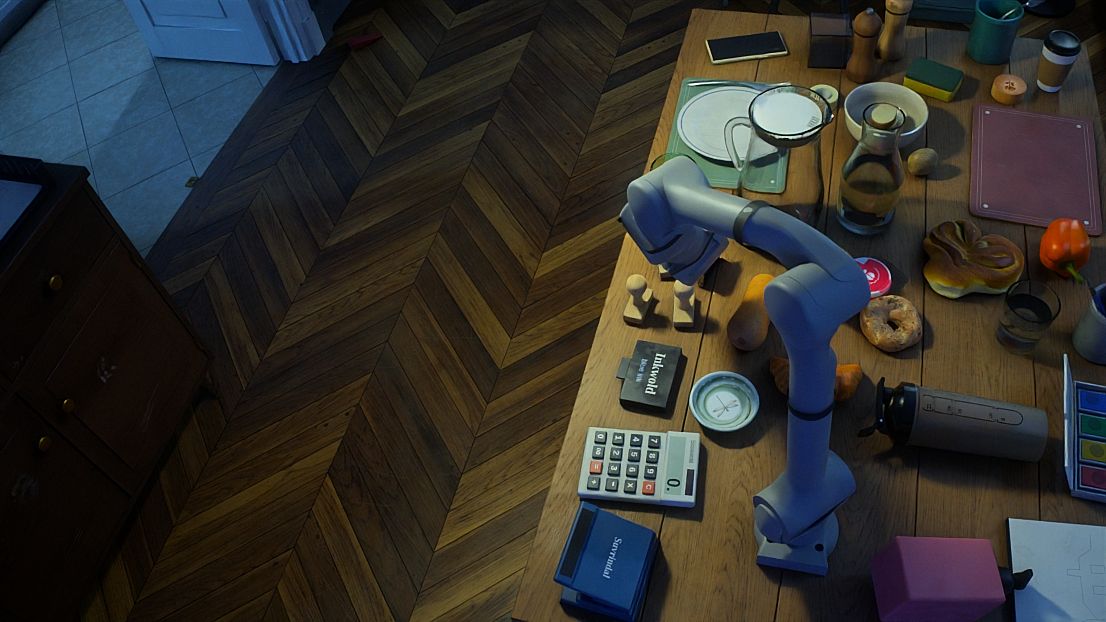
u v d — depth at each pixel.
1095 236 1.334
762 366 1.258
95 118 3.103
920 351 1.243
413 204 2.617
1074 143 1.460
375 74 3.048
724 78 1.665
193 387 2.096
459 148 2.751
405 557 1.926
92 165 2.929
